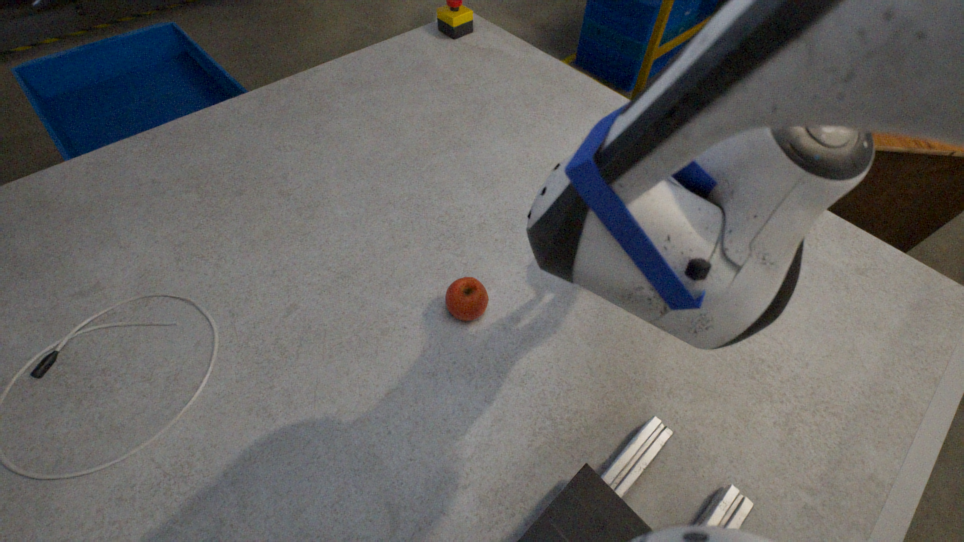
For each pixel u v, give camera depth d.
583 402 0.570
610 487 0.479
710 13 3.075
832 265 0.722
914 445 0.558
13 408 0.536
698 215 0.267
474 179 0.807
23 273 0.649
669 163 0.197
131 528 0.469
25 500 0.480
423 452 0.526
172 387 0.559
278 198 0.759
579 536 0.450
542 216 0.279
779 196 0.245
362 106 0.923
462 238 0.723
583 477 0.483
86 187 0.755
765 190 0.247
